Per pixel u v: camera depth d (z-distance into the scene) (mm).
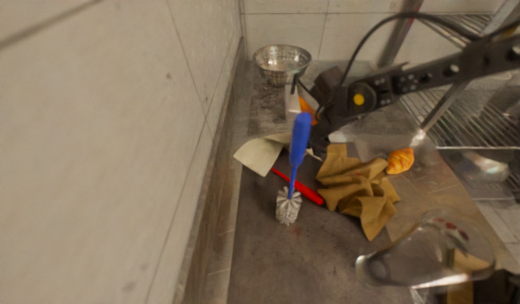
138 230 219
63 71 139
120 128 192
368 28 983
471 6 907
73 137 146
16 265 114
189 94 356
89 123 159
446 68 270
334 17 947
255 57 873
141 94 224
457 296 381
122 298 196
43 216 127
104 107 174
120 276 193
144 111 229
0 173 107
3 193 108
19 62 115
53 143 133
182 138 329
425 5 906
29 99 120
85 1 155
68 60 143
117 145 189
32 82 121
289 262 434
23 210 117
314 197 507
